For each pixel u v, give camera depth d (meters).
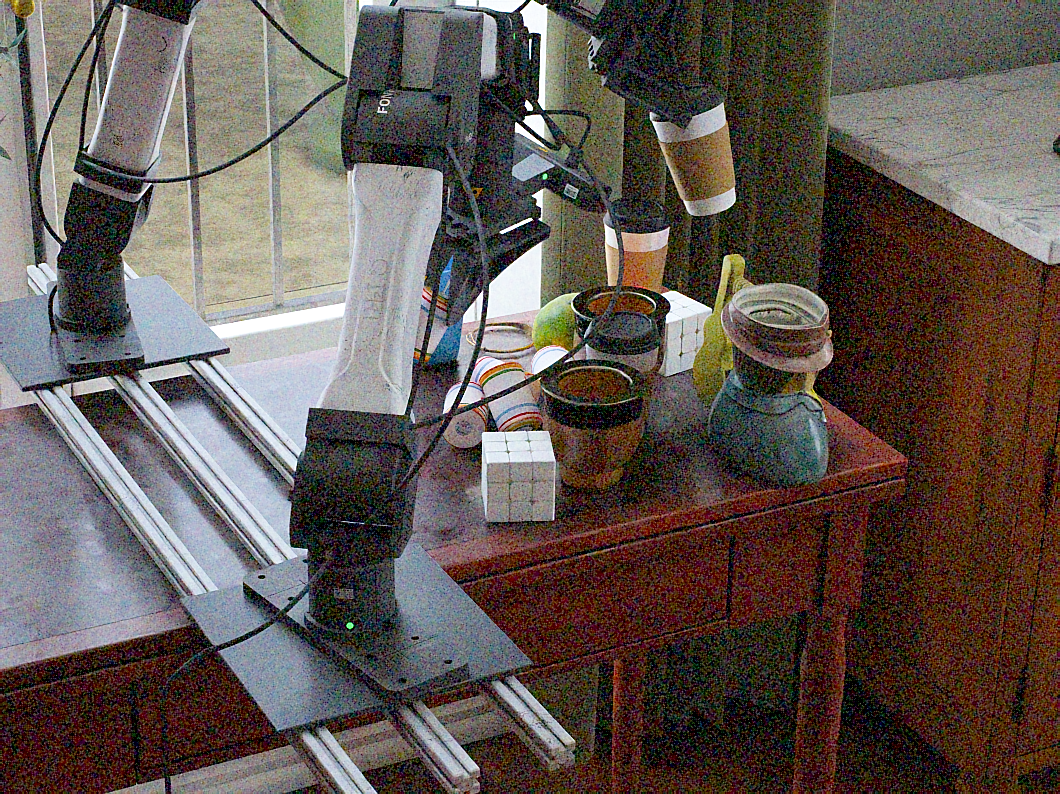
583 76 2.477
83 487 1.928
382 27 1.700
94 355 2.080
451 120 1.672
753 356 1.915
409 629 1.661
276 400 2.086
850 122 2.692
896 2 2.813
